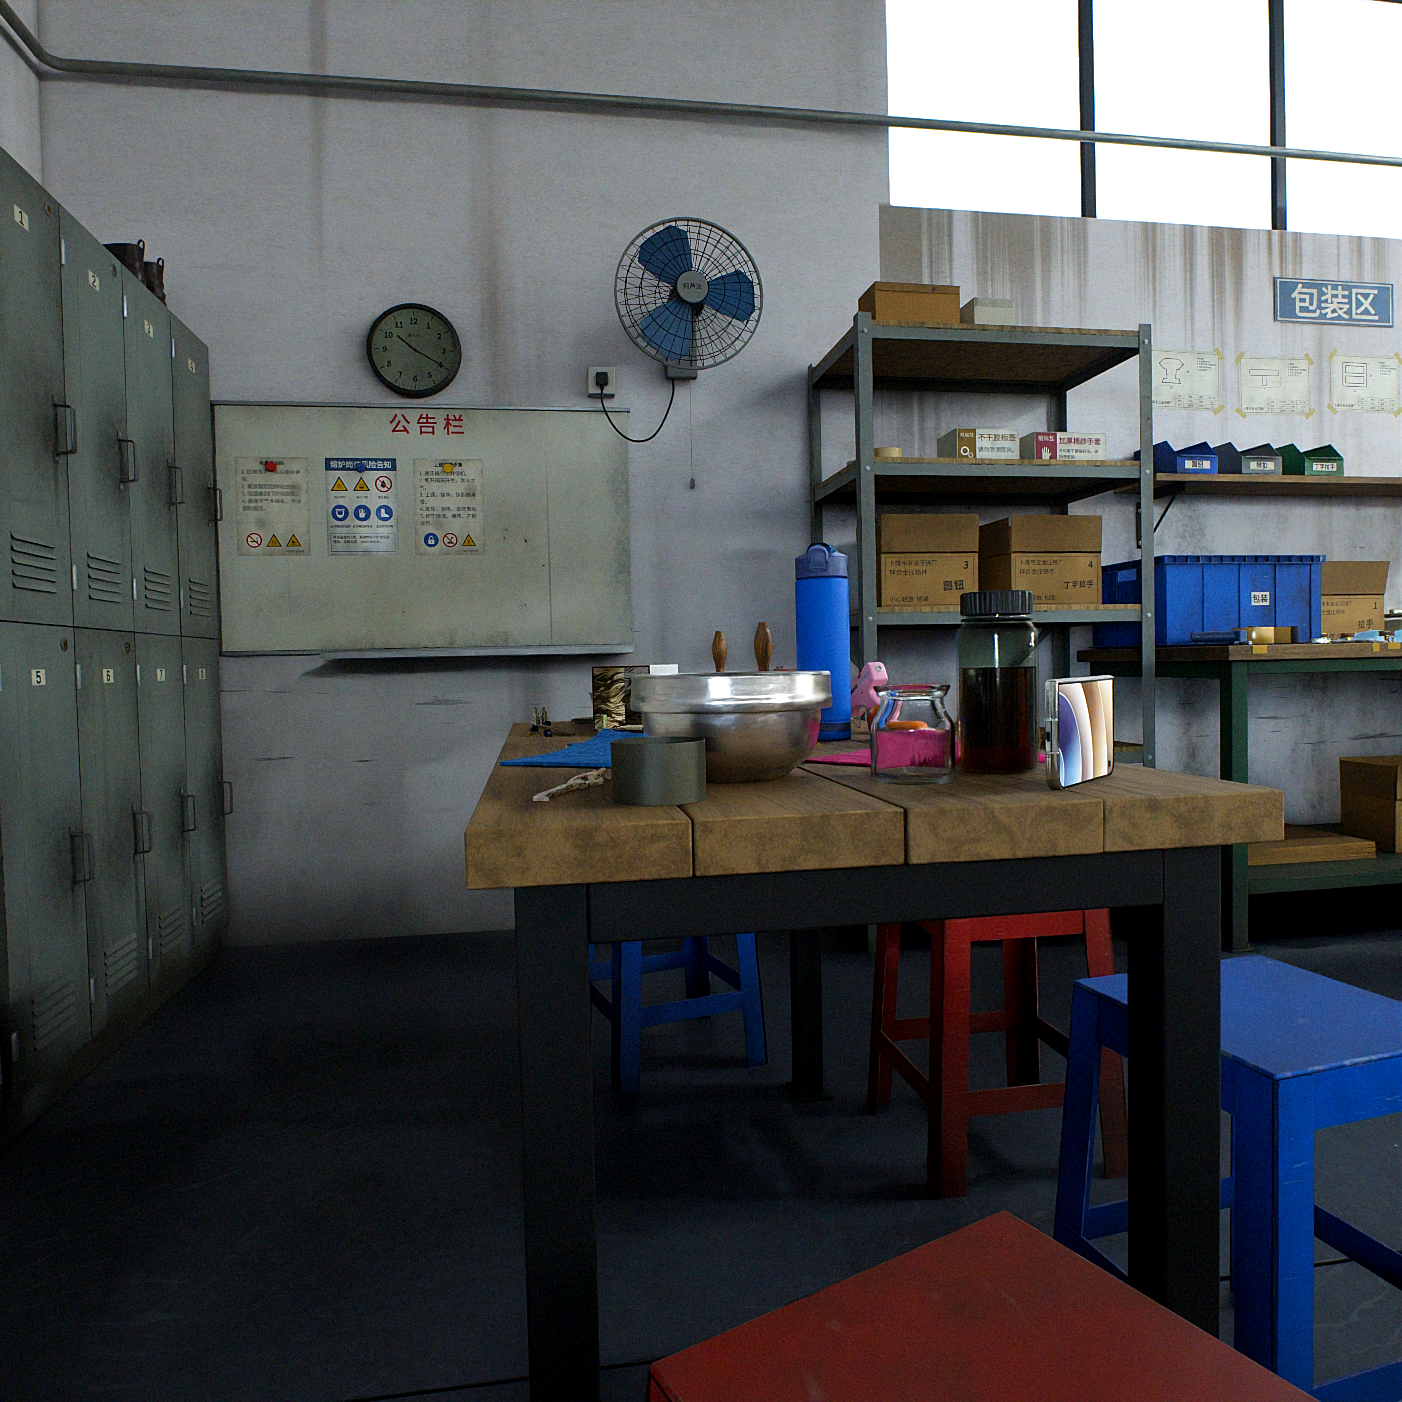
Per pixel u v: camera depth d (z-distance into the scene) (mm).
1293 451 3237
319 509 2906
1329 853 2858
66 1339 1190
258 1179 1566
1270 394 3429
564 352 3025
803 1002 1823
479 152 2966
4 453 1704
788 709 787
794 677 792
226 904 2841
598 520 3042
